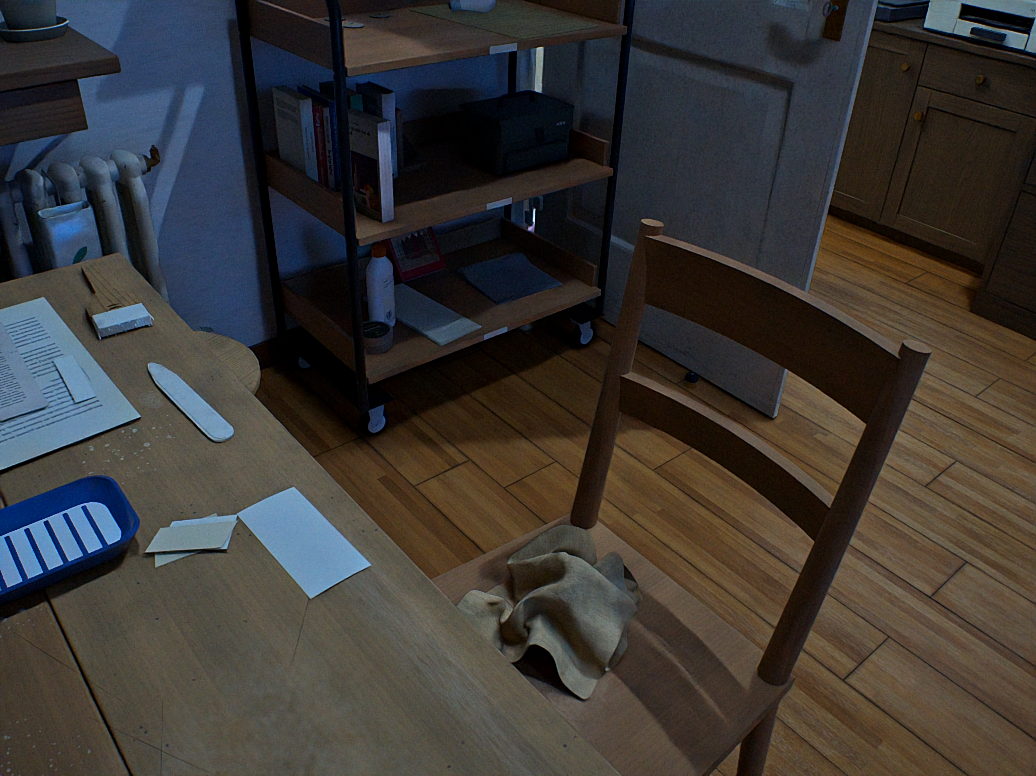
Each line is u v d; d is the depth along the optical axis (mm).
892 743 1372
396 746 494
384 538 636
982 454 2027
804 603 869
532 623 929
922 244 2981
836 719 1408
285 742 493
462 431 2028
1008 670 1499
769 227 1918
